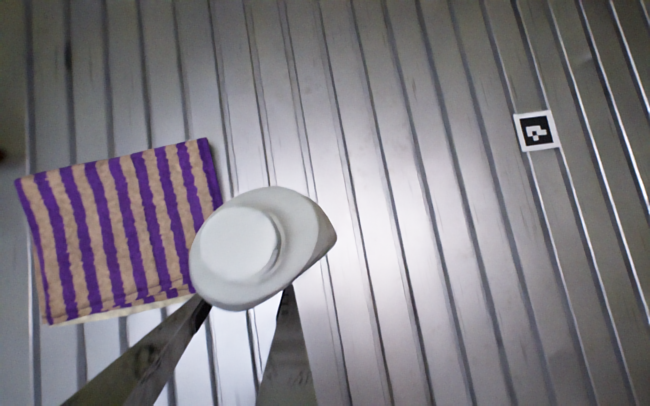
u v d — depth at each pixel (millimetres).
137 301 323
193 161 345
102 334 334
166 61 390
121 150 368
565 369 351
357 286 355
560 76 412
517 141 407
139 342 139
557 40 426
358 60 415
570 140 397
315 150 379
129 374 120
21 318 333
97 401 108
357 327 348
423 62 406
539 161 391
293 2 412
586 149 396
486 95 402
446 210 375
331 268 357
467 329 353
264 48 399
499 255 369
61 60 383
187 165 344
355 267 359
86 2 398
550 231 376
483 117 397
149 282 322
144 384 119
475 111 411
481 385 344
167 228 332
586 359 354
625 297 367
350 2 426
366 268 371
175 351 144
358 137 385
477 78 406
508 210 378
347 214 368
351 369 340
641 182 393
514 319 357
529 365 350
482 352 350
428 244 367
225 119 393
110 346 333
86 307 316
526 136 395
